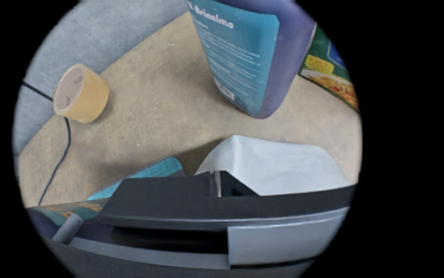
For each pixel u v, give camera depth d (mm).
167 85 275
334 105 177
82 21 253
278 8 62
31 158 414
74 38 275
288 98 200
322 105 182
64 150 329
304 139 184
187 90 258
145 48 317
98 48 319
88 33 280
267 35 76
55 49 273
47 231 79
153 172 247
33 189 380
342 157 163
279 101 163
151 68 298
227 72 146
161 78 283
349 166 157
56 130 380
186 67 269
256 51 92
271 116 204
